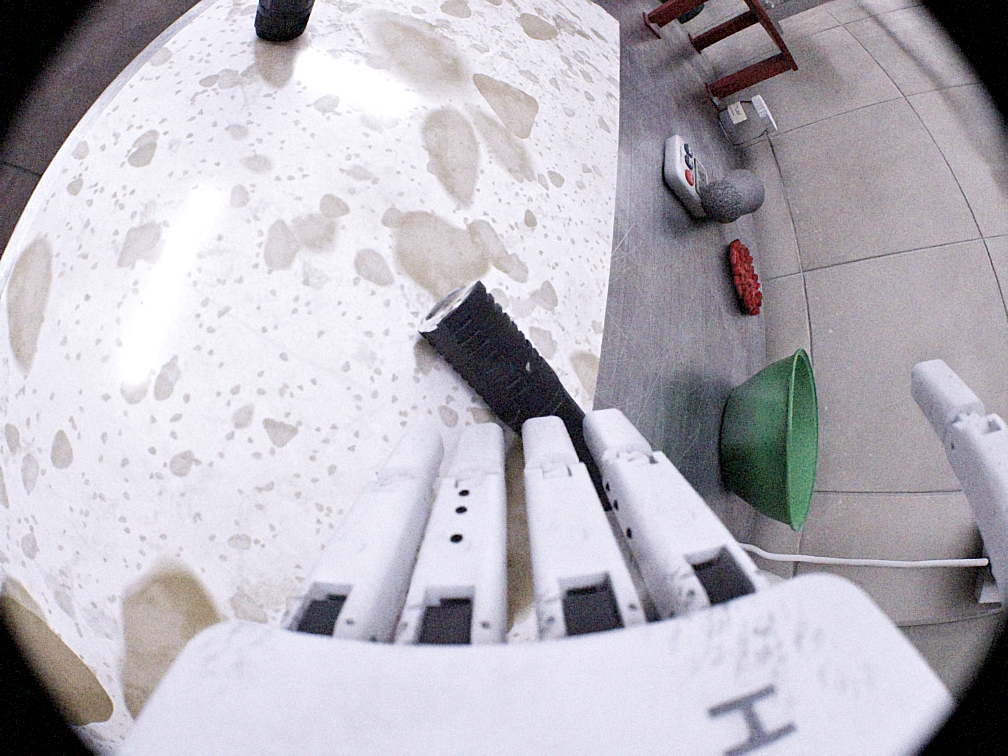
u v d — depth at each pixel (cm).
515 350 12.8
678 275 27.7
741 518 33.7
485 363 12.5
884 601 20.6
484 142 16.9
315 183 12.0
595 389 20.4
